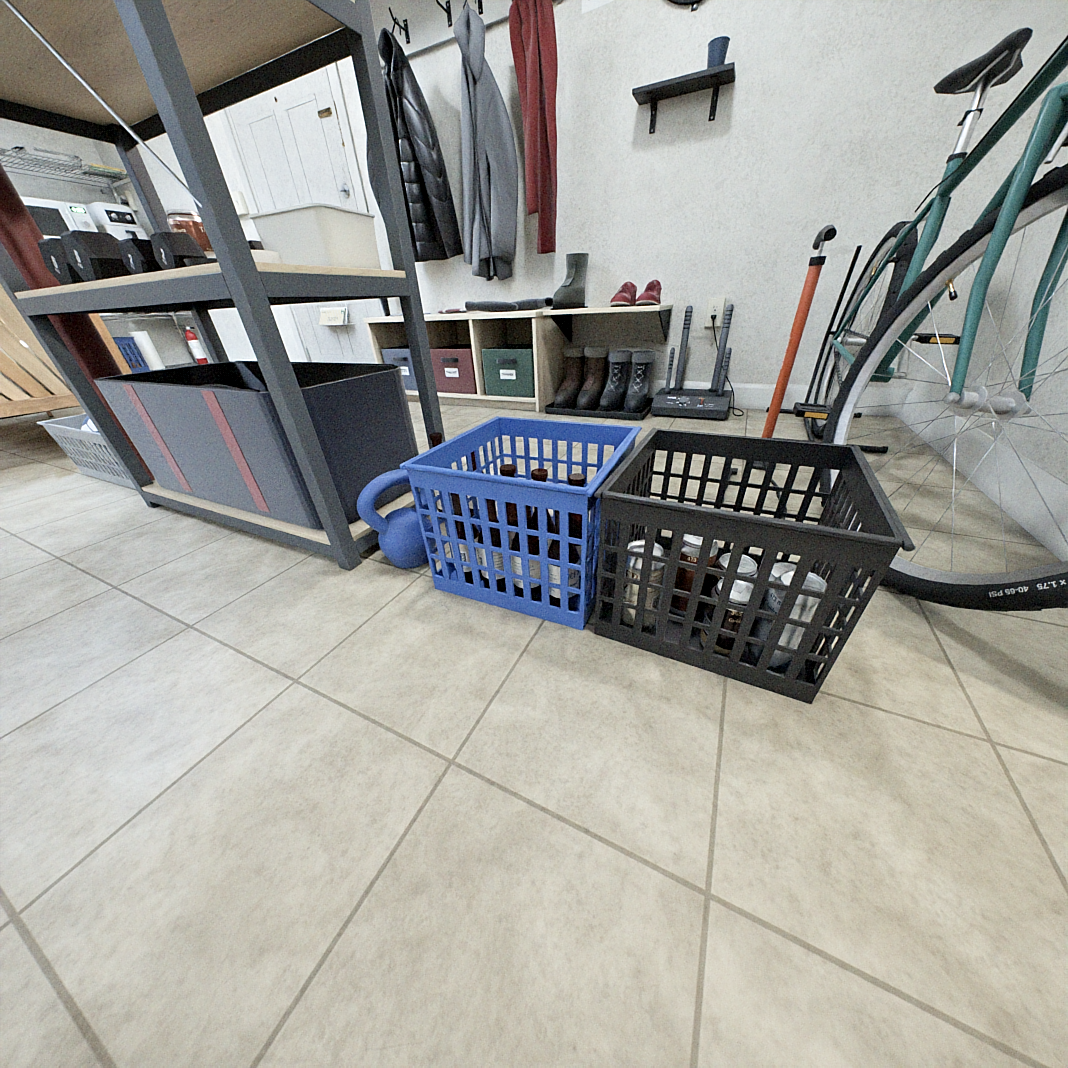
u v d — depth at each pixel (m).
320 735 0.523
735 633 0.532
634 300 1.800
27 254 0.926
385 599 0.764
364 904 0.372
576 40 1.540
